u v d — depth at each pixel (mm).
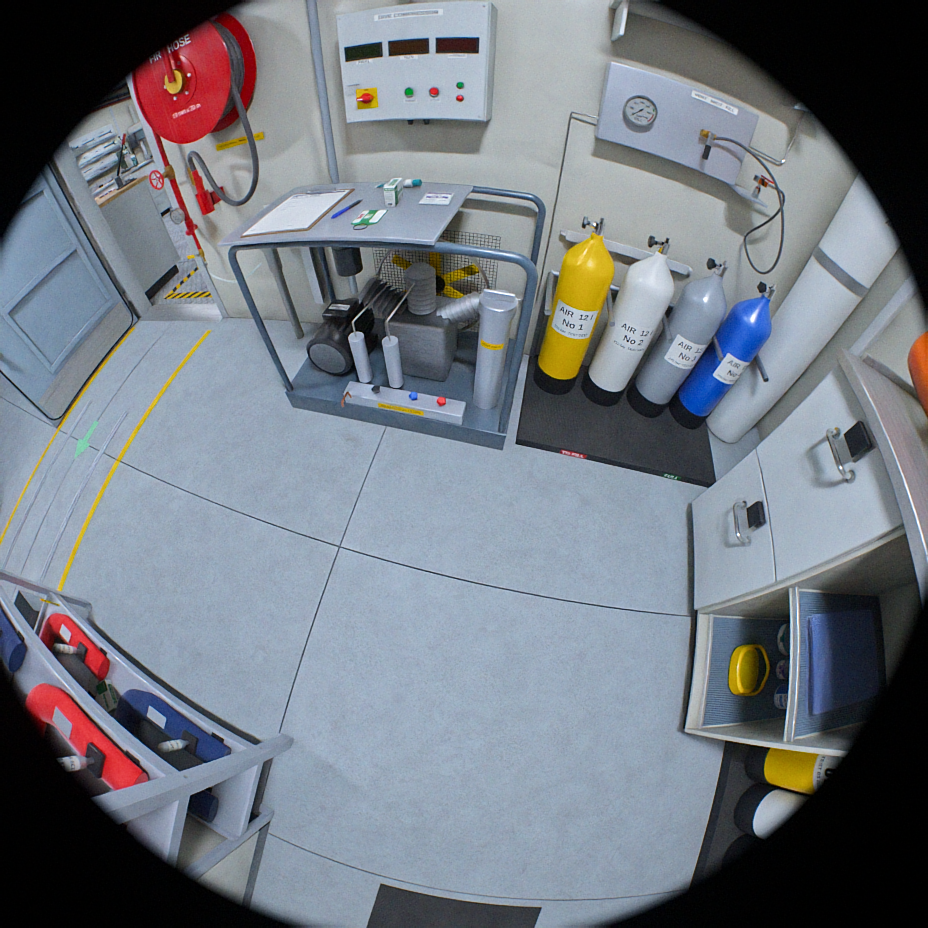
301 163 971
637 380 1312
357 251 978
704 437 1306
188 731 581
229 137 857
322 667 913
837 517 445
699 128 547
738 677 729
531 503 1201
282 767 730
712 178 693
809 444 567
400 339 1200
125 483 1206
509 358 1419
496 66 613
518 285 1283
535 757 777
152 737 573
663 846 548
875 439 354
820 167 471
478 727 833
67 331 1301
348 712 846
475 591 1049
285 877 508
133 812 211
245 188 1067
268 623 971
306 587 1041
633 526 1152
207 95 595
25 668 364
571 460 1290
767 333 851
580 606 1017
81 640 646
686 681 858
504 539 1136
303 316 1676
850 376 424
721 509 910
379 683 898
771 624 840
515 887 528
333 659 928
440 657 944
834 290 614
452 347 1311
